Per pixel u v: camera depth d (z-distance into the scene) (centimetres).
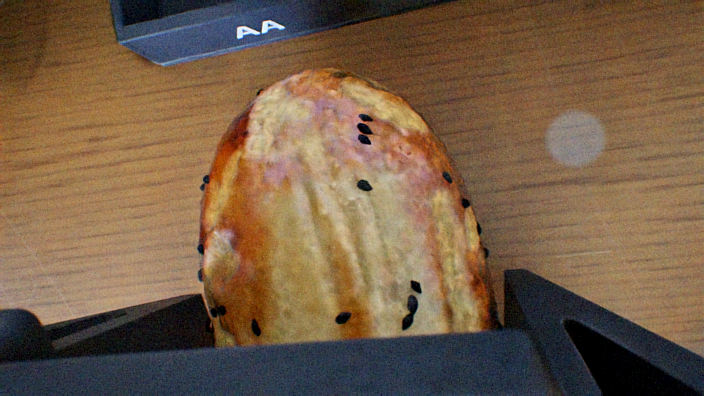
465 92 11.0
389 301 7.4
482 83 10.9
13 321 5.3
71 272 12.2
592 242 10.7
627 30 10.6
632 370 6.9
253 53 11.6
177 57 11.3
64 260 12.2
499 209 10.9
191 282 11.8
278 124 8.5
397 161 8.0
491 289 8.8
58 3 12.2
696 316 10.5
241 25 10.1
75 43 12.1
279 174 8.0
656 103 10.5
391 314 7.4
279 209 7.8
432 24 11.1
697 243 10.4
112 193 12.0
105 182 12.0
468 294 8.1
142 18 10.7
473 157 11.0
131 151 12.0
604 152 10.6
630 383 7.0
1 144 12.4
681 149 10.5
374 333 7.3
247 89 11.6
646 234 10.6
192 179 11.8
